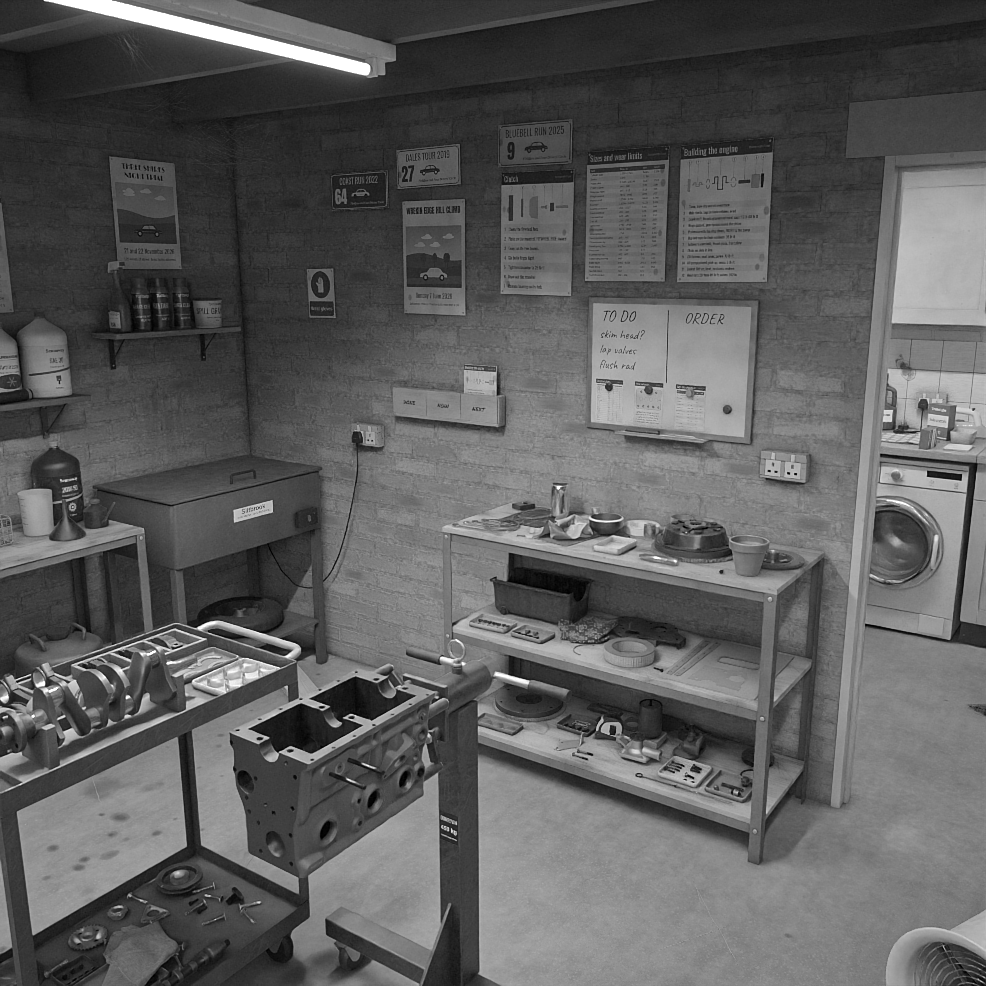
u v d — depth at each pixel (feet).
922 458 14.890
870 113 8.917
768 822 10.112
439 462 12.621
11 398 10.900
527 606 11.287
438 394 12.206
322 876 9.220
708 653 10.279
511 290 11.467
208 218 13.511
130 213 12.480
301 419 13.922
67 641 11.464
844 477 9.677
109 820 10.155
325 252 13.064
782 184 9.486
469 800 6.823
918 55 8.608
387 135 12.103
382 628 13.783
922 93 8.647
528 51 9.671
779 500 10.104
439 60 10.285
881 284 9.139
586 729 11.068
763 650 8.935
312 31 7.512
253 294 14.001
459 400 12.035
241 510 12.457
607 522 10.321
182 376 13.493
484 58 9.971
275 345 13.938
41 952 7.528
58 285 11.827
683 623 11.024
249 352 14.287
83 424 12.343
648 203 10.289
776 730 10.614
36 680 7.145
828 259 9.373
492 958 8.124
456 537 10.795
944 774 11.065
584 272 10.903
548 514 11.359
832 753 10.297
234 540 12.427
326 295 13.165
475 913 7.087
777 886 9.066
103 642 12.991
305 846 5.281
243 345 14.310
